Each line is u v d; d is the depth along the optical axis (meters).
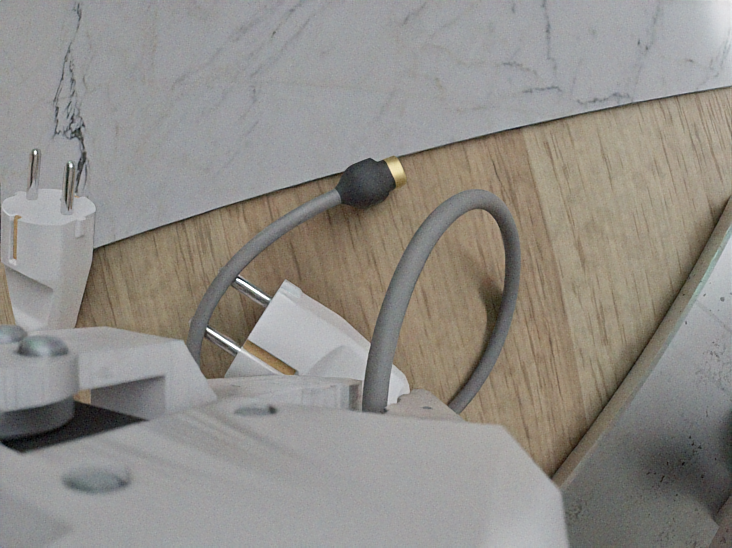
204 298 0.152
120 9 0.183
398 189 0.176
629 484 0.156
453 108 0.169
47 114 0.190
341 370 0.154
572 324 0.170
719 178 0.160
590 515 0.158
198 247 0.186
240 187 0.180
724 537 0.116
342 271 0.179
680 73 0.157
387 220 0.177
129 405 0.064
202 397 0.067
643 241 0.165
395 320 0.101
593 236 0.168
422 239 0.107
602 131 0.165
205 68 0.179
